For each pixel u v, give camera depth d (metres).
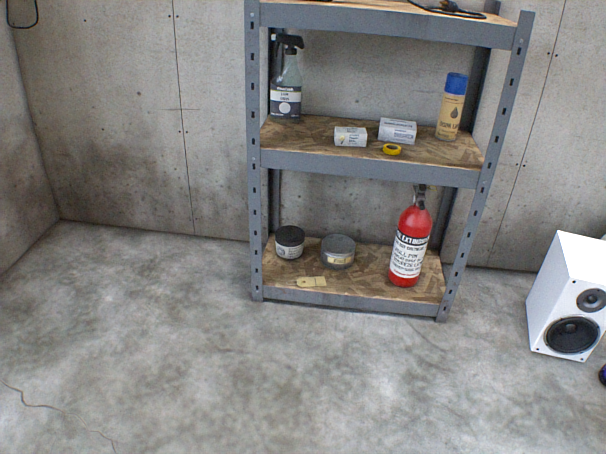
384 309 1.409
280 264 1.513
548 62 1.204
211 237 1.765
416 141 1.243
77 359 1.195
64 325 1.303
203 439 1.020
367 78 1.317
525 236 1.557
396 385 1.190
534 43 1.181
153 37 1.321
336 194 1.564
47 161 1.645
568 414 1.093
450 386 1.188
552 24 1.141
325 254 1.491
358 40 1.256
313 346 1.304
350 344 1.317
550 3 1.109
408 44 1.242
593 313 1.153
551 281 1.272
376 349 1.303
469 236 1.206
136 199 1.693
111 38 1.335
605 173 1.370
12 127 1.441
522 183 1.441
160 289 1.483
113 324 1.327
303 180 1.550
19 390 1.075
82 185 1.689
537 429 1.058
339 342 1.322
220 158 1.542
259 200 1.230
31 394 1.071
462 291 1.546
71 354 1.208
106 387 1.124
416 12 0.920
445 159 1.144
